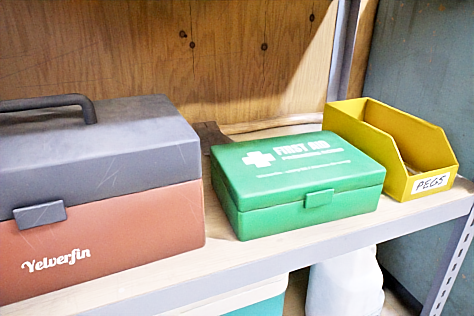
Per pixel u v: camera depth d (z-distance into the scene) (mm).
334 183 464
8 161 319
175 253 430
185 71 746
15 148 344
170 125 404
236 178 461
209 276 409
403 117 648
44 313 357
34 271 359
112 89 704
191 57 738
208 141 712
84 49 652
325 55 868
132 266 410
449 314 807
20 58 619
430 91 754
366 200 502
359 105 731
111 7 639
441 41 709
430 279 844
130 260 405
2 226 324
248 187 441
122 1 641
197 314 534
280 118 823
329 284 704
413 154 641
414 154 638
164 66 724
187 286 402
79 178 335
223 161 505
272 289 580
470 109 675
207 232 476
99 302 370
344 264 684
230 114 837
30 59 625
